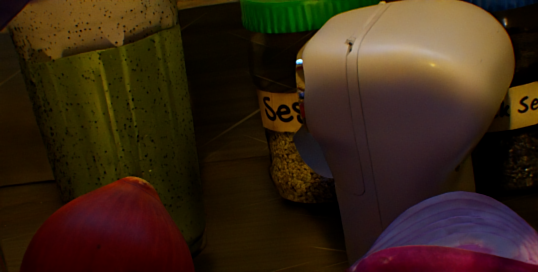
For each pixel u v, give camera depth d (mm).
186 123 701
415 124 601
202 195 724
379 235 625
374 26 626
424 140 602
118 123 675
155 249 580
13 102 847
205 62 821
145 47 671
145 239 580
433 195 616
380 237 580
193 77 825
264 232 730
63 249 576
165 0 676
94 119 674
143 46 670
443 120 597
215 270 697
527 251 544
